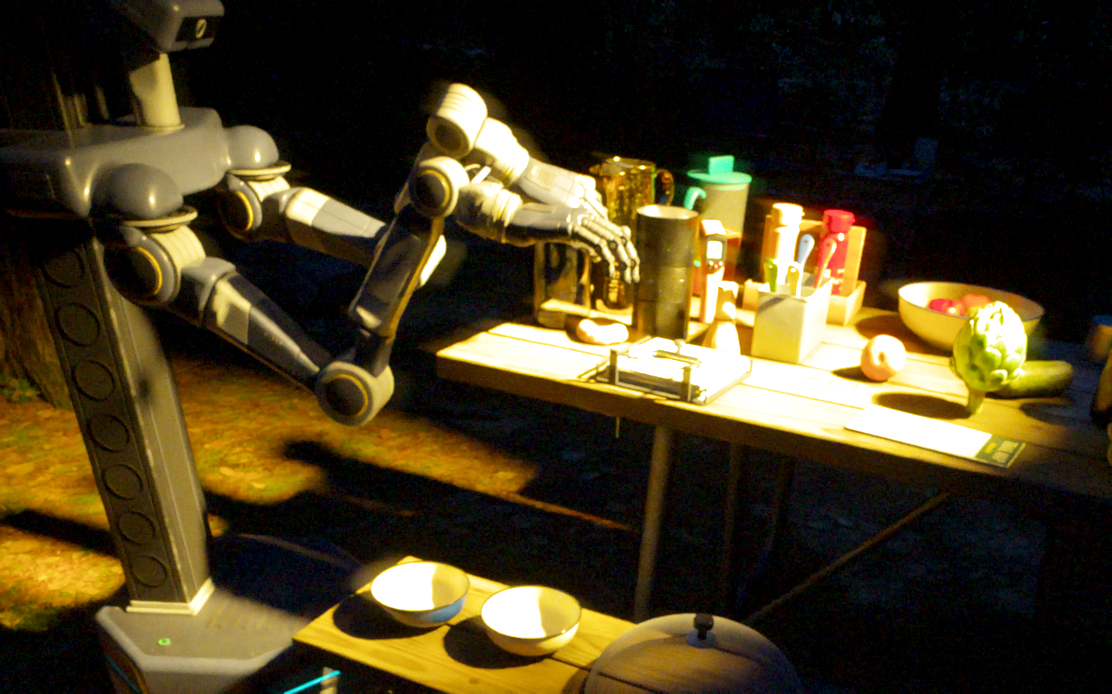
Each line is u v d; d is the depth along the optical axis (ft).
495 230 3.892
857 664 7.139
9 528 8.111
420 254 3.975
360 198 20.570
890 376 4.846
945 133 30.015
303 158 21.517
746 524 8.919
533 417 10.835
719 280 5.416
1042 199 17.921
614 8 30.119
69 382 4.896
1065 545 6.690
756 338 5.050
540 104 20.335
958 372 4.455
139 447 5.115
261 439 9.907
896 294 16.402
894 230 21.176
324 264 13.558
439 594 4.838
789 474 7.823
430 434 10.270
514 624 4.675
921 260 14.163
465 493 9.129
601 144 29.572
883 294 16.374
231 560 6.288
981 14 46.027
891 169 18.749
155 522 5.389
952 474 4.077
